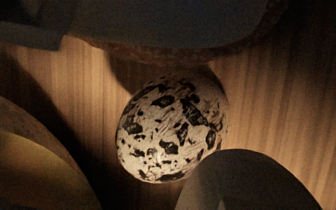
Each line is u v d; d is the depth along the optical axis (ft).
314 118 0.684
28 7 0.406
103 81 0.825
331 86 0.656
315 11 0.627
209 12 0.411
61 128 0.912
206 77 0.713
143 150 0.667
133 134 0.672
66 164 0.822
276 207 0.320
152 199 0.879
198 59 0.628
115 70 0.806
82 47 0.818
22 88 0.918
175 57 0.630
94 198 0.860
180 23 0.407
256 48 0.683
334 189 0.712
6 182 0.810
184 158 0.675
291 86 0.682
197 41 0.421
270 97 0.702
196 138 0.675
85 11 0.389
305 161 0.716
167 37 0.411
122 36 0.403
